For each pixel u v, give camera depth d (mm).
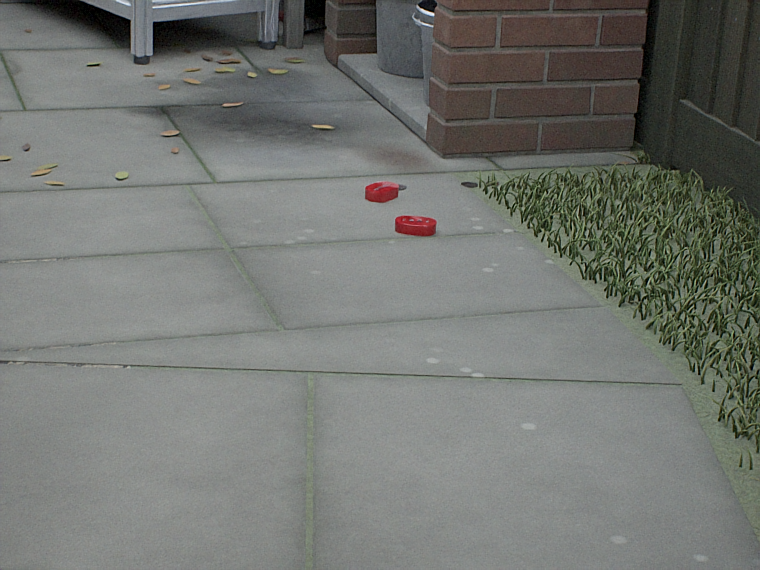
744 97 3164
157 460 2105
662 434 2256
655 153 3464
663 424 2285
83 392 2281
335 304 2637
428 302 2667
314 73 4054
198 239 2888
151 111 3647
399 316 2604
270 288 2687
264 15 4222
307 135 3538
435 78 3433
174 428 2192
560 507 2046
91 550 1890
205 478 2066
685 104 3366
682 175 3360
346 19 4076
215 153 3378
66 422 2192
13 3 4627
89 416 2213
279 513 1993
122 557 1879
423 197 3179
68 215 2971
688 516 2042
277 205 3087
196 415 2233
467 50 3354
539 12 3373
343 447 2168
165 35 4357
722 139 3233
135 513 1975
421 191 3214
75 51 4135
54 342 2437
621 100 3498
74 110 3626
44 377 2320
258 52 4230
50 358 2383
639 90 3556
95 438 2153
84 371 2346
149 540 1917
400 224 2968
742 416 2288
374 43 4122
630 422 2286
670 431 2266
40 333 2465
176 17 4059
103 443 2141
